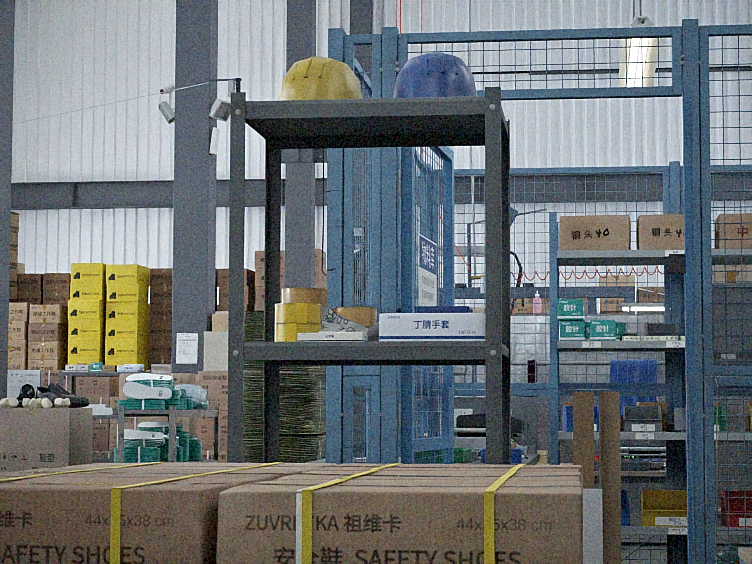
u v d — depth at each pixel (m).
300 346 3.770
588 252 7.732
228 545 1.996
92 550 2.018
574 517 1.951
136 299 23.173
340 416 5.265
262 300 23.536
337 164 5.329
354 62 5.387
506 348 4.022
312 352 3.766
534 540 1.954
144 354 23.495
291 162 22.330
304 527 1.985
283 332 3.903
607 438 3.966
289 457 12.082
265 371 4.206
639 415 7.927
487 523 1.960
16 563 2.029
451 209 6.178
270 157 4.268
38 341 23.243
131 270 23.197
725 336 5.164
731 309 5.168
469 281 13.872
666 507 7.967
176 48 16.436
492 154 3.746
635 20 6.021
